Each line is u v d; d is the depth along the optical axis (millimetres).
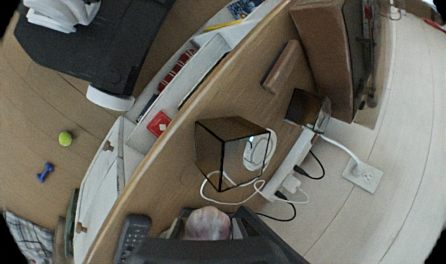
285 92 326
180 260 75
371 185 312
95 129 610
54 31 273
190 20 689
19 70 273
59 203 545
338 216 334
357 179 347
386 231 222
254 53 247
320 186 412
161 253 79
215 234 139
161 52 676
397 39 415
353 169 345
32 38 216
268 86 252
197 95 225
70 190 585
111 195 246
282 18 253
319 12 198
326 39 236
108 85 433
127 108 537
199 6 682
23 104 336
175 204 262
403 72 362
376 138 379
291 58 255
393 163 297
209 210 154
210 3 703
